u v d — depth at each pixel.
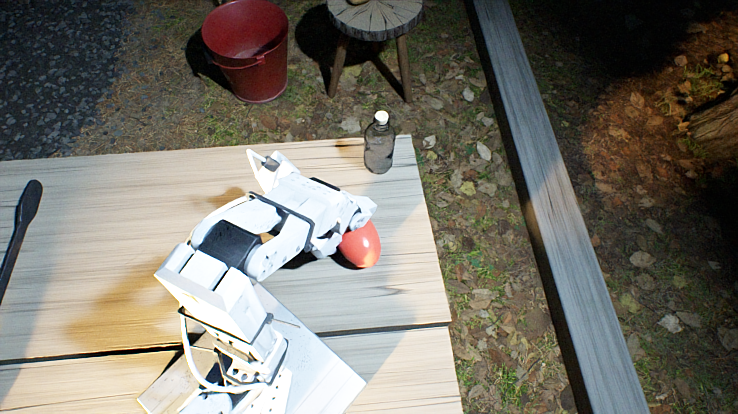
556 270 1.299
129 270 0.558
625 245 1.432
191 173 0.625
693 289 1.369
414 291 0.549
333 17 1.398
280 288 0.549
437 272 0.561
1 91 1.707
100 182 0.617
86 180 0.618
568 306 1.249
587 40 1.872
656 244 1.438
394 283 0.554
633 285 1.371
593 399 1.137
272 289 0.548
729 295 1.360
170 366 0.490
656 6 1.975
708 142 1.575
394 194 0.613
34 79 1.737
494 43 1.732
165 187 0.614
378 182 0.622
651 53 1.838
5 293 0.542
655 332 1.306
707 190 1.531
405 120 1.661
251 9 1.618
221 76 1.753
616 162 1.585
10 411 0.482
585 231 1.359
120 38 1.848
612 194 1.522
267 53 1.476
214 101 1.692
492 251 1.419
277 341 0.395
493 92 1.687
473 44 1.853
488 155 1.591
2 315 0.530
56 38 1.843
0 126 1.630
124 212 0.596
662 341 1.294
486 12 1.815
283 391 0.465
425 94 1.721
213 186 0.616
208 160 0.636
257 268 0.283
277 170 0.476
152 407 0.470
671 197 1.519
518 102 1.594
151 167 0.629
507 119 1.567
